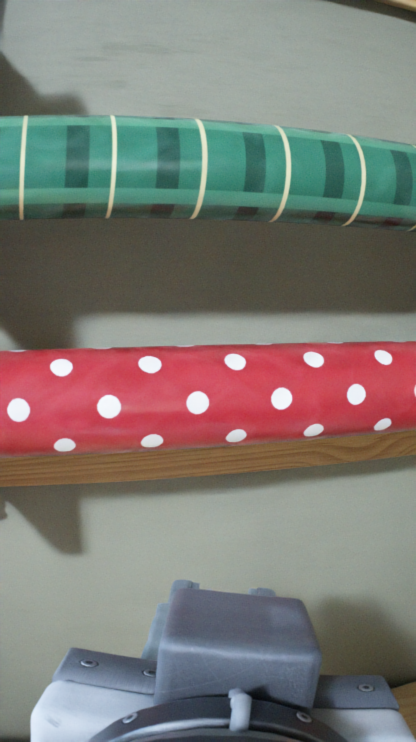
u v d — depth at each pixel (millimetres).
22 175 241
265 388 305
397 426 337
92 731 107
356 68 359
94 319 371
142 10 315
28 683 452
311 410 312
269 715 99
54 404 279
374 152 282
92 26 312
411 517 493
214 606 132
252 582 470
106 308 371
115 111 333
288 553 469
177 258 372
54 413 279
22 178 242
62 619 438
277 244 385
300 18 339
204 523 439
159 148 253
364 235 398
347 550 485
